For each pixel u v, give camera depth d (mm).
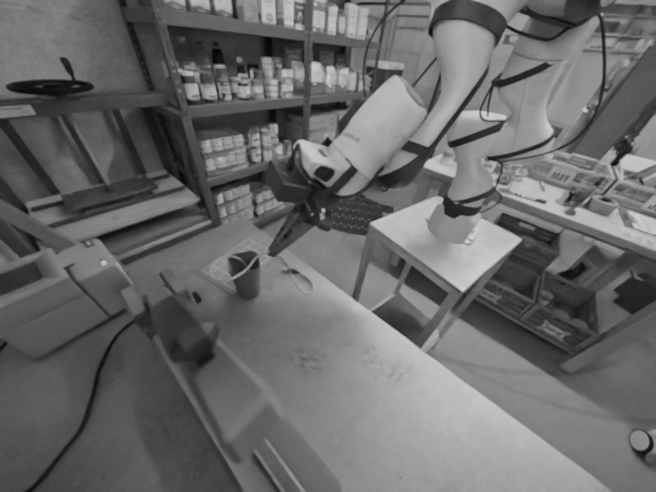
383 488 313
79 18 1106
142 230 1304
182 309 173
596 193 1221
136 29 1262
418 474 327
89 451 314
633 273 2143
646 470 1048
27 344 368
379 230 832
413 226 869
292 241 449
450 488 318
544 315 1331
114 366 396
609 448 1103
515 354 1436
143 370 396
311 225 424
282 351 442
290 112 2070
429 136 417
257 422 118
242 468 267
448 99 398
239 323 478
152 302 331
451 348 1432
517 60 491
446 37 358
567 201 1145
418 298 1706
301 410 373
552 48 445
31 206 1189
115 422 340
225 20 1169
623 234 970
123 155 1486
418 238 815
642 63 2990
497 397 1240
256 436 118
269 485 258
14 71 1043
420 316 1293
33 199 1282
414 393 407
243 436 113
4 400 346
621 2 4131
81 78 1203
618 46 5028
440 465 336
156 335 374
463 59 360
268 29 1338
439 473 329
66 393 361
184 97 1198
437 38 377
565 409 1221
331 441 347
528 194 1192
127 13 1142
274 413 125
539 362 1409
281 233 448
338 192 366
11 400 347
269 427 123
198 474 308
